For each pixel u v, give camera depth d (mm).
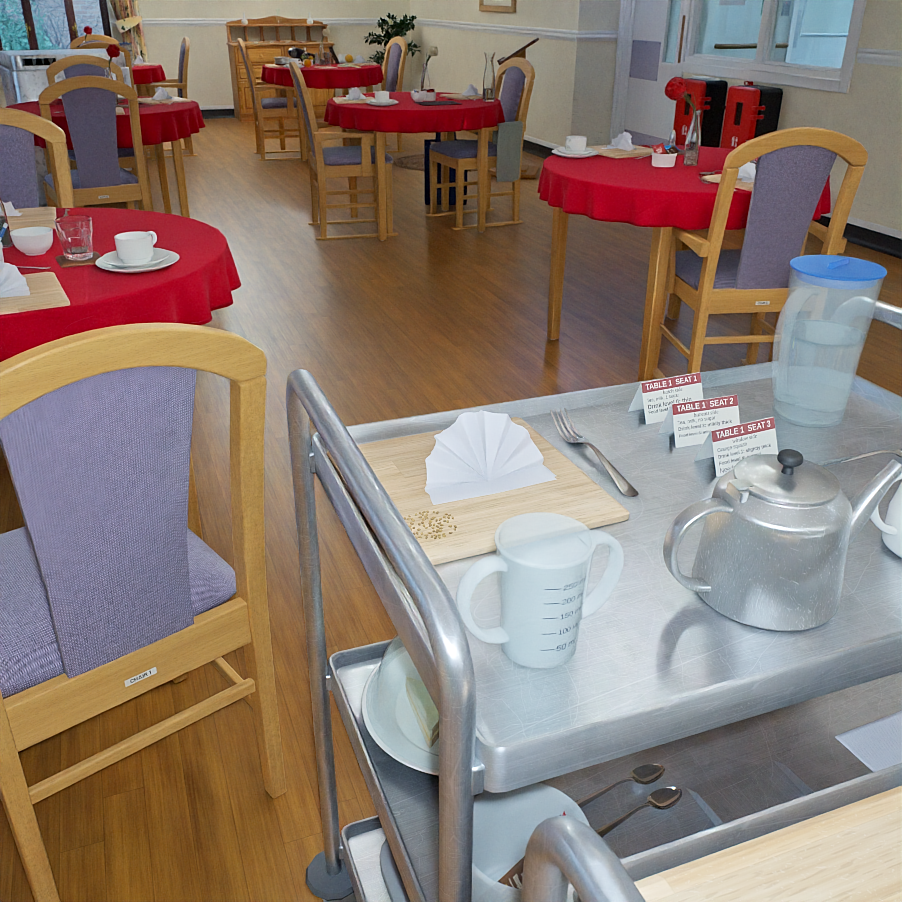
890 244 5184
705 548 777
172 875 1514
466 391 3364
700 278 2989
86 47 7031
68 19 9879
